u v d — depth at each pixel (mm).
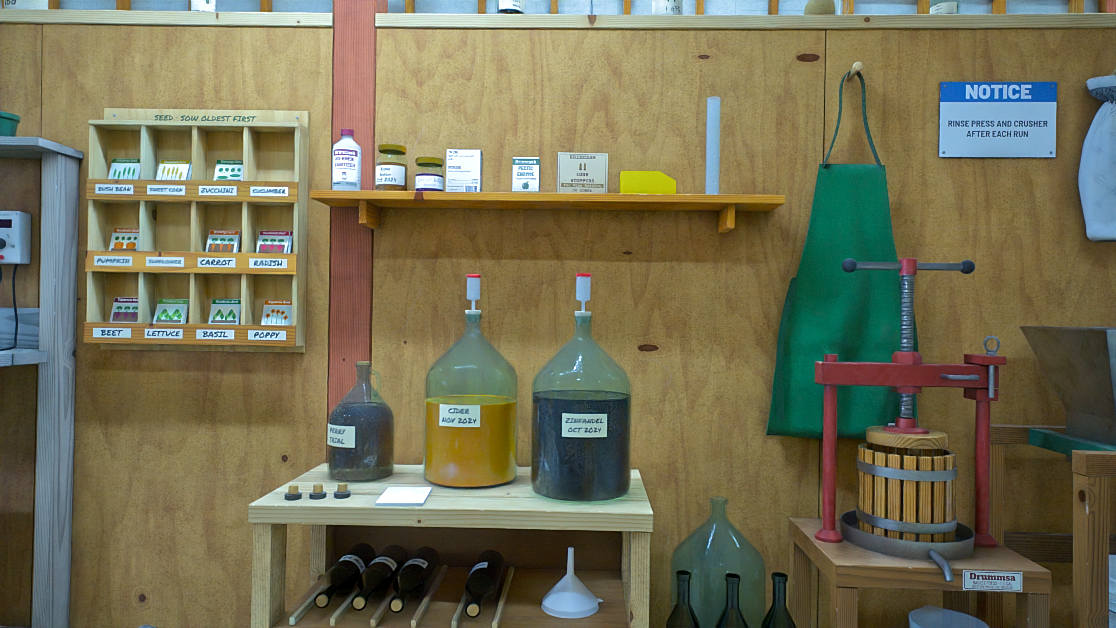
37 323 2046
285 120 2041
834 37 2012
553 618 1674
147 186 1984
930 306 2001
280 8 4275
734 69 2019
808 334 1964
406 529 2008
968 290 1998
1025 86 1991
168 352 2060
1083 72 1993
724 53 2020
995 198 1998
